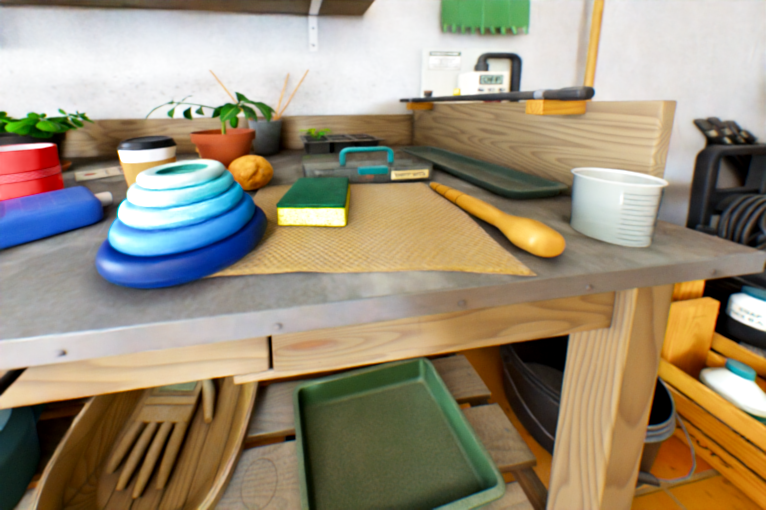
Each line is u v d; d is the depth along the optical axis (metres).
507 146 0.426
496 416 0.442
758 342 0.636
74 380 0.188
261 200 0.330
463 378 0.503
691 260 0.198
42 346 0.139
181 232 0.177
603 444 0.265
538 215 0.279
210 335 0.152
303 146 0.716
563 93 0.282
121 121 0.644
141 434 0.399
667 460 0.549
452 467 0.378
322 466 0.381
